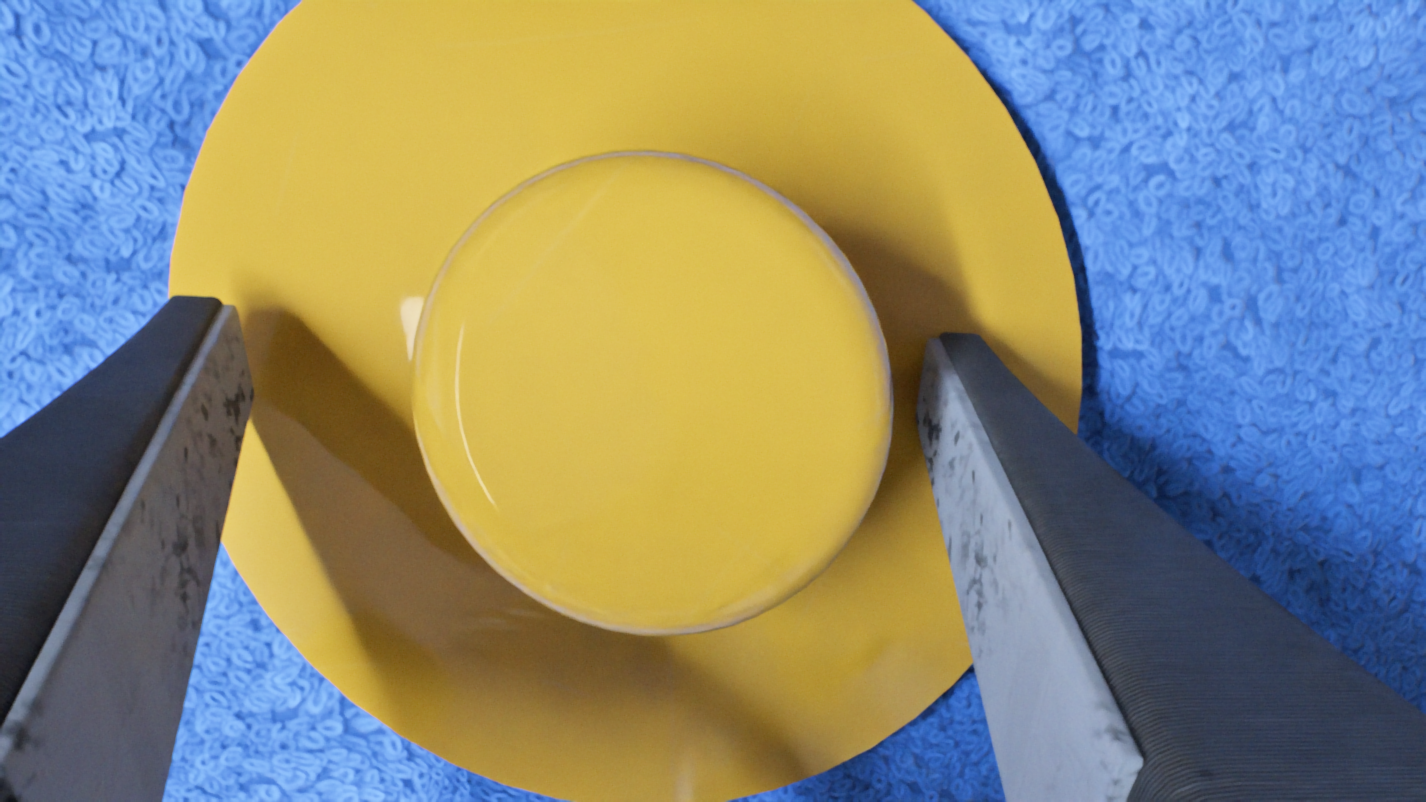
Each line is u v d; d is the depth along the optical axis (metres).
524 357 0.099
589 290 0.099
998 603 0.106
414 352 0.100
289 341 0.124
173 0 0.124
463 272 0.098
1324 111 0.145
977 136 0.131
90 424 0.096
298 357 0.124
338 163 0.120
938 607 0.142
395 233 0.121
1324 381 0.153
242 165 0.121
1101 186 0.143
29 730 0.073
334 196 0.121
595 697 0.137
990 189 0.132
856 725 0.146
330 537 0.129
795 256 0.101
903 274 0.129
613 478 0.103
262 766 0.145
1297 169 0.146
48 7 0.123
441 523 0.128
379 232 0.121
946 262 0.131
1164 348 0.149
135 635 0.090
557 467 0.102
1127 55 0.140
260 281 0.123
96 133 0.126
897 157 0.128
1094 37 0.139
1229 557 0.157
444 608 0.132
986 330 0.134
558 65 0.120
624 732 0.140
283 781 0.146
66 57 0.124
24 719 0.073
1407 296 0.152
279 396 0.125
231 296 0.123
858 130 0.126
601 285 0.099
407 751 0.147
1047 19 0.137
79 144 0.126
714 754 0.143
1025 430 0.113
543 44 0.120
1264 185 0.146
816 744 0.146
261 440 0.127
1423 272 0.151
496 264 0.097
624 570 0.105
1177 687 0.086
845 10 0.126
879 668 0.143
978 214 0.132
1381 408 0.155
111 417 0.098
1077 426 0.142
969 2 0.136
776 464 0.105
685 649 0.136
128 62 0.125
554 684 0.136
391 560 0.130
